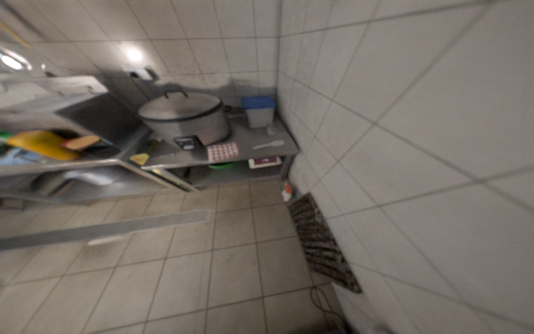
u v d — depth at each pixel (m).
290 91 0.756
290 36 0.621
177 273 0.754
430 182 0.217
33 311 0.655
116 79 0.825
